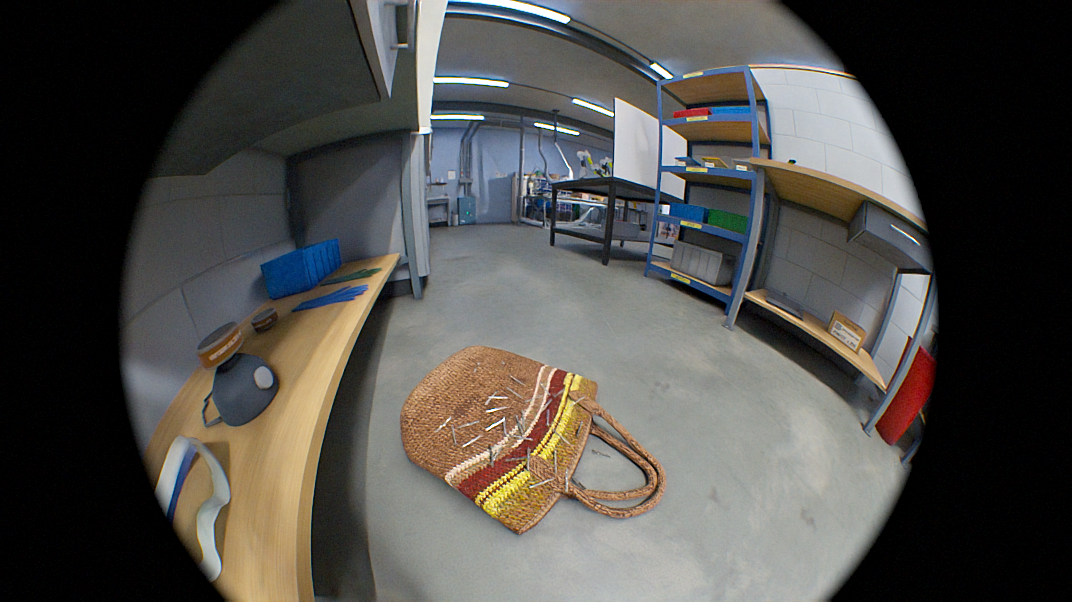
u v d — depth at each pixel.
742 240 0.858
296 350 0.262
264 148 0.286
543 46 1.631
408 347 0.721
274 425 0.136
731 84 0.505
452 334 0.808
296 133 0.339
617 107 1.180
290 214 0.622
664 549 0.208
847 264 0.381
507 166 6.177
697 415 0.467
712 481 0.300
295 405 0.170
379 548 0.197
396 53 0.189
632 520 0.272
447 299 1.101
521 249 2.373
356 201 0.808
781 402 0.432
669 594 0.131
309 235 0.755
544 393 0.466
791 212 0.688
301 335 0.304
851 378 0.371
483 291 1.205
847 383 0.361
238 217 0.284
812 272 0.651
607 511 0.275
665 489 0.313
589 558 0.221
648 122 1.316
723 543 0.175
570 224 5.582
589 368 0.658
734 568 0.120
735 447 0.354
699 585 0.124
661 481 0.319
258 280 0.446
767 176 0.541
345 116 0.405
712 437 0.398
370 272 0.668
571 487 0.293
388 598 0.122
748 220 0.784
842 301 0.457
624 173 1.491
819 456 0.206
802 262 0.710
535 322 0.906
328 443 0.351
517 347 0.749
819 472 0.169
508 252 2.205
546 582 0.189
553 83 2.743
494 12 0.868
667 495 0.301
